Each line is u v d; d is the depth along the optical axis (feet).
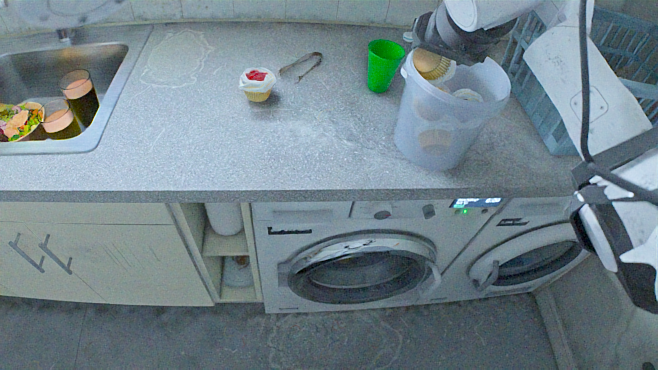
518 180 2.280
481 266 3.484
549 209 2.733
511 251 3.210
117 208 2.310
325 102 2.579
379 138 2.396
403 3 3.232
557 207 2.754
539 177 2.319
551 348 4.393
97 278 3.237
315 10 3.241
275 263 3.222
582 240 0.975
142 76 2.611
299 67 2.826
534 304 4.814
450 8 1.176
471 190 2.225
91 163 2.046
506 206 2.731
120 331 4.092
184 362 3.976
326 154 2.261
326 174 2.160
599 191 0.828
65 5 0.489
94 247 2.729
